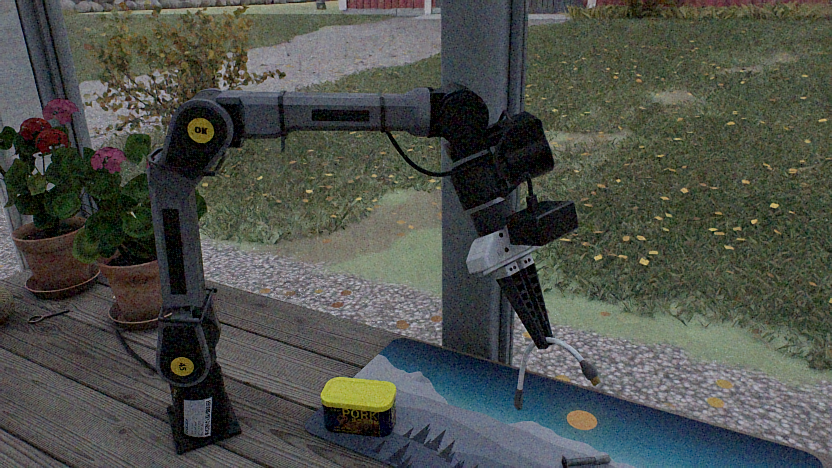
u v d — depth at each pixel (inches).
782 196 142.39
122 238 38.17
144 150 40.17
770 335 95.63
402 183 169.39
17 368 36.57
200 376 28.32
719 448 28.99
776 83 223.90
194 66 183.85
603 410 31.75
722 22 327.32
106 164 36.14
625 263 120.20
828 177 151.45
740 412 80.18
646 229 133.03
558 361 91.89
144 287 39.57
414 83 261.27
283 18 470.74
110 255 38.51
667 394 84.00
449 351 37.19
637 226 134.84
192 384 28.49
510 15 31.19
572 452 28.93
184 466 28.71
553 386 33.73
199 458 29.19
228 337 39.41
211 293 29.84
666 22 339.22
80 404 33.22
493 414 31.61
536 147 27.03
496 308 37.00
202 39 182.53
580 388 33.52
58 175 38.97
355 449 29.39
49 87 52.35
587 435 30.00
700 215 137.96
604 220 139.39
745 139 178.03
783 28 296.75
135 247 39.46
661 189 152.09
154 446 30.02
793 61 245.46
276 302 43.74
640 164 166.99
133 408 32.82
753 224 132.40
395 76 276.29
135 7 835.80
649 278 113.80
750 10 331.97
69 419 32.06
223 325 40.85
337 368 35.94
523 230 25.22
